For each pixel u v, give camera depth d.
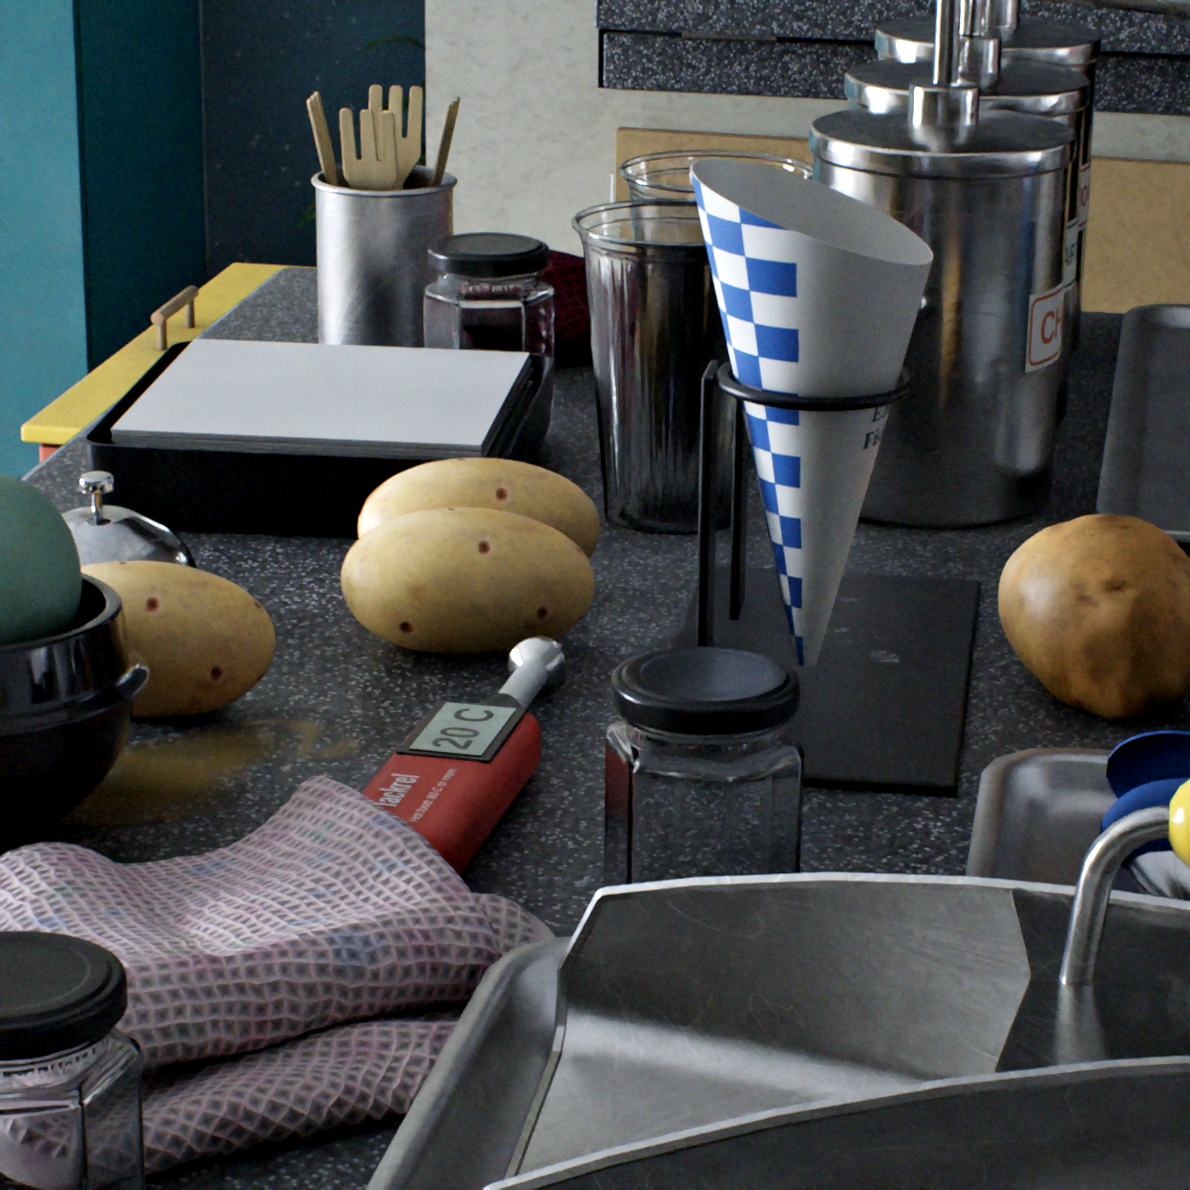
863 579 1.415
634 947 0.978
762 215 1.229
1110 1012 0.848
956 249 1.456
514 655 1.278
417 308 1.714
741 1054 0.971
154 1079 0.956
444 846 1.092
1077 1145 0.821
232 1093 0.931
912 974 0.945
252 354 1.599
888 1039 0.954
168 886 1.063
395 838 1.047
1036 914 0.905
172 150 4.475
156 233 4.432
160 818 1.162
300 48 4.561
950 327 1.467
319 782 1.107
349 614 1.375
